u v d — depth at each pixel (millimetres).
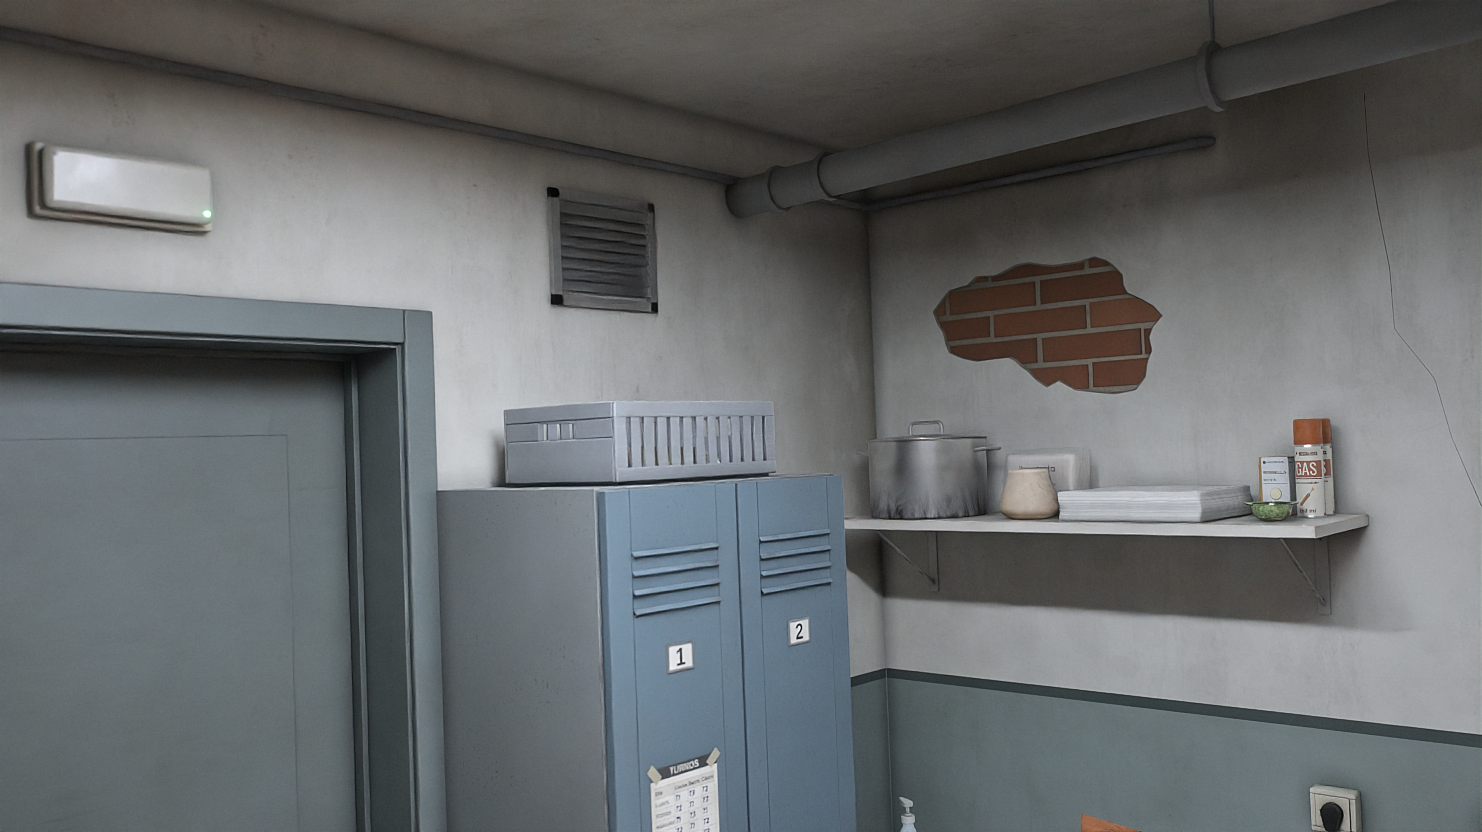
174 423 2017
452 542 2143
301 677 2161
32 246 1724
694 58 2342
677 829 1956
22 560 1840
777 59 2366
